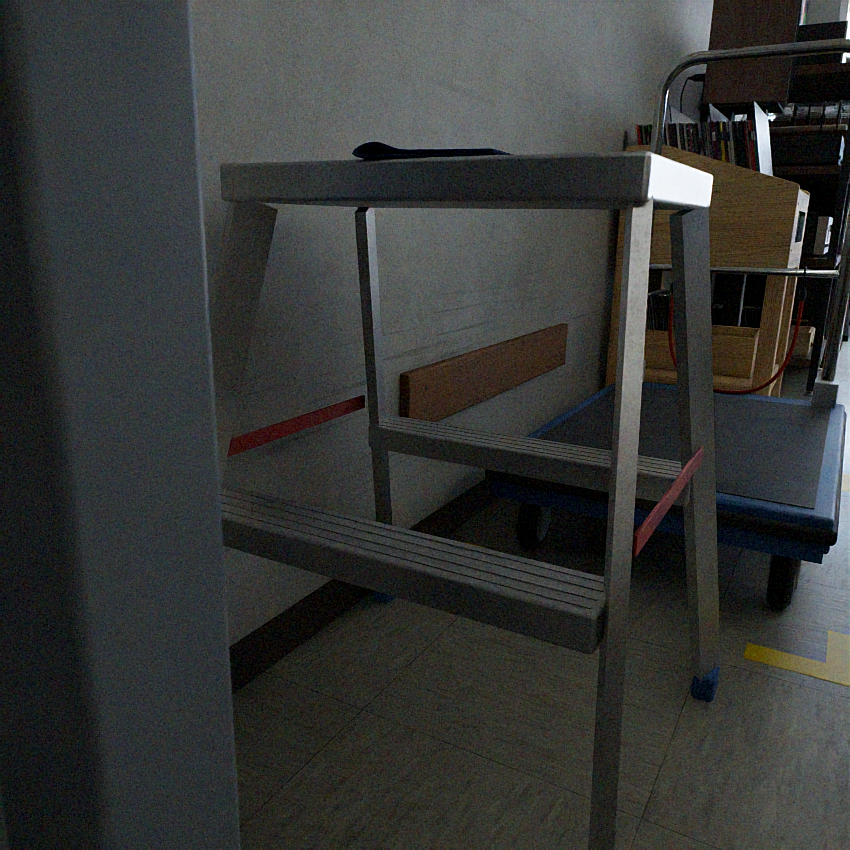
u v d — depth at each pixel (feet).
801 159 7.558
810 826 2.190
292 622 3.006
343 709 2.679
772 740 2.556
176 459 0.517
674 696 2.786
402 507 3.689
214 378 2.131
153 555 0.512
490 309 4.252
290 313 2.727
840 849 2.111
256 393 2.631
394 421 2.998
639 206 1.537
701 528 2.483
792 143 7.565
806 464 3.696
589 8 4.913
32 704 0.520
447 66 3.440
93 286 0.441
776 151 7.650
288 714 2.647
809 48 4.612
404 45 3.111
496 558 1.785
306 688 2.796
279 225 2.606
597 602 1.585
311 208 2.743
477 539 4.141
